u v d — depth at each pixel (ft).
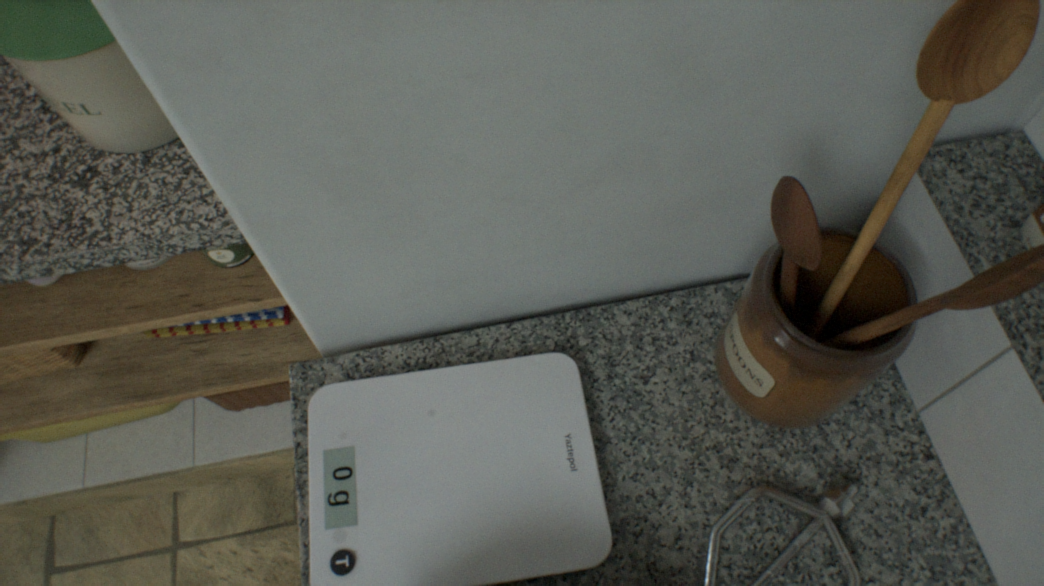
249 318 3.856
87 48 1.996
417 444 1.904
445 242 1.771
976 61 1.331
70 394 3.778
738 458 1.937
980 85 1.344
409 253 1.782
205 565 4.635
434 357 2.079
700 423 1.982
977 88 1.347
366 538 1.798
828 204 1.983
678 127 1.560
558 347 2.088
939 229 1.760
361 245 1.711
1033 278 1.124
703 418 1.988
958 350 1.771
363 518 1.820
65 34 2.001
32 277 2.307
